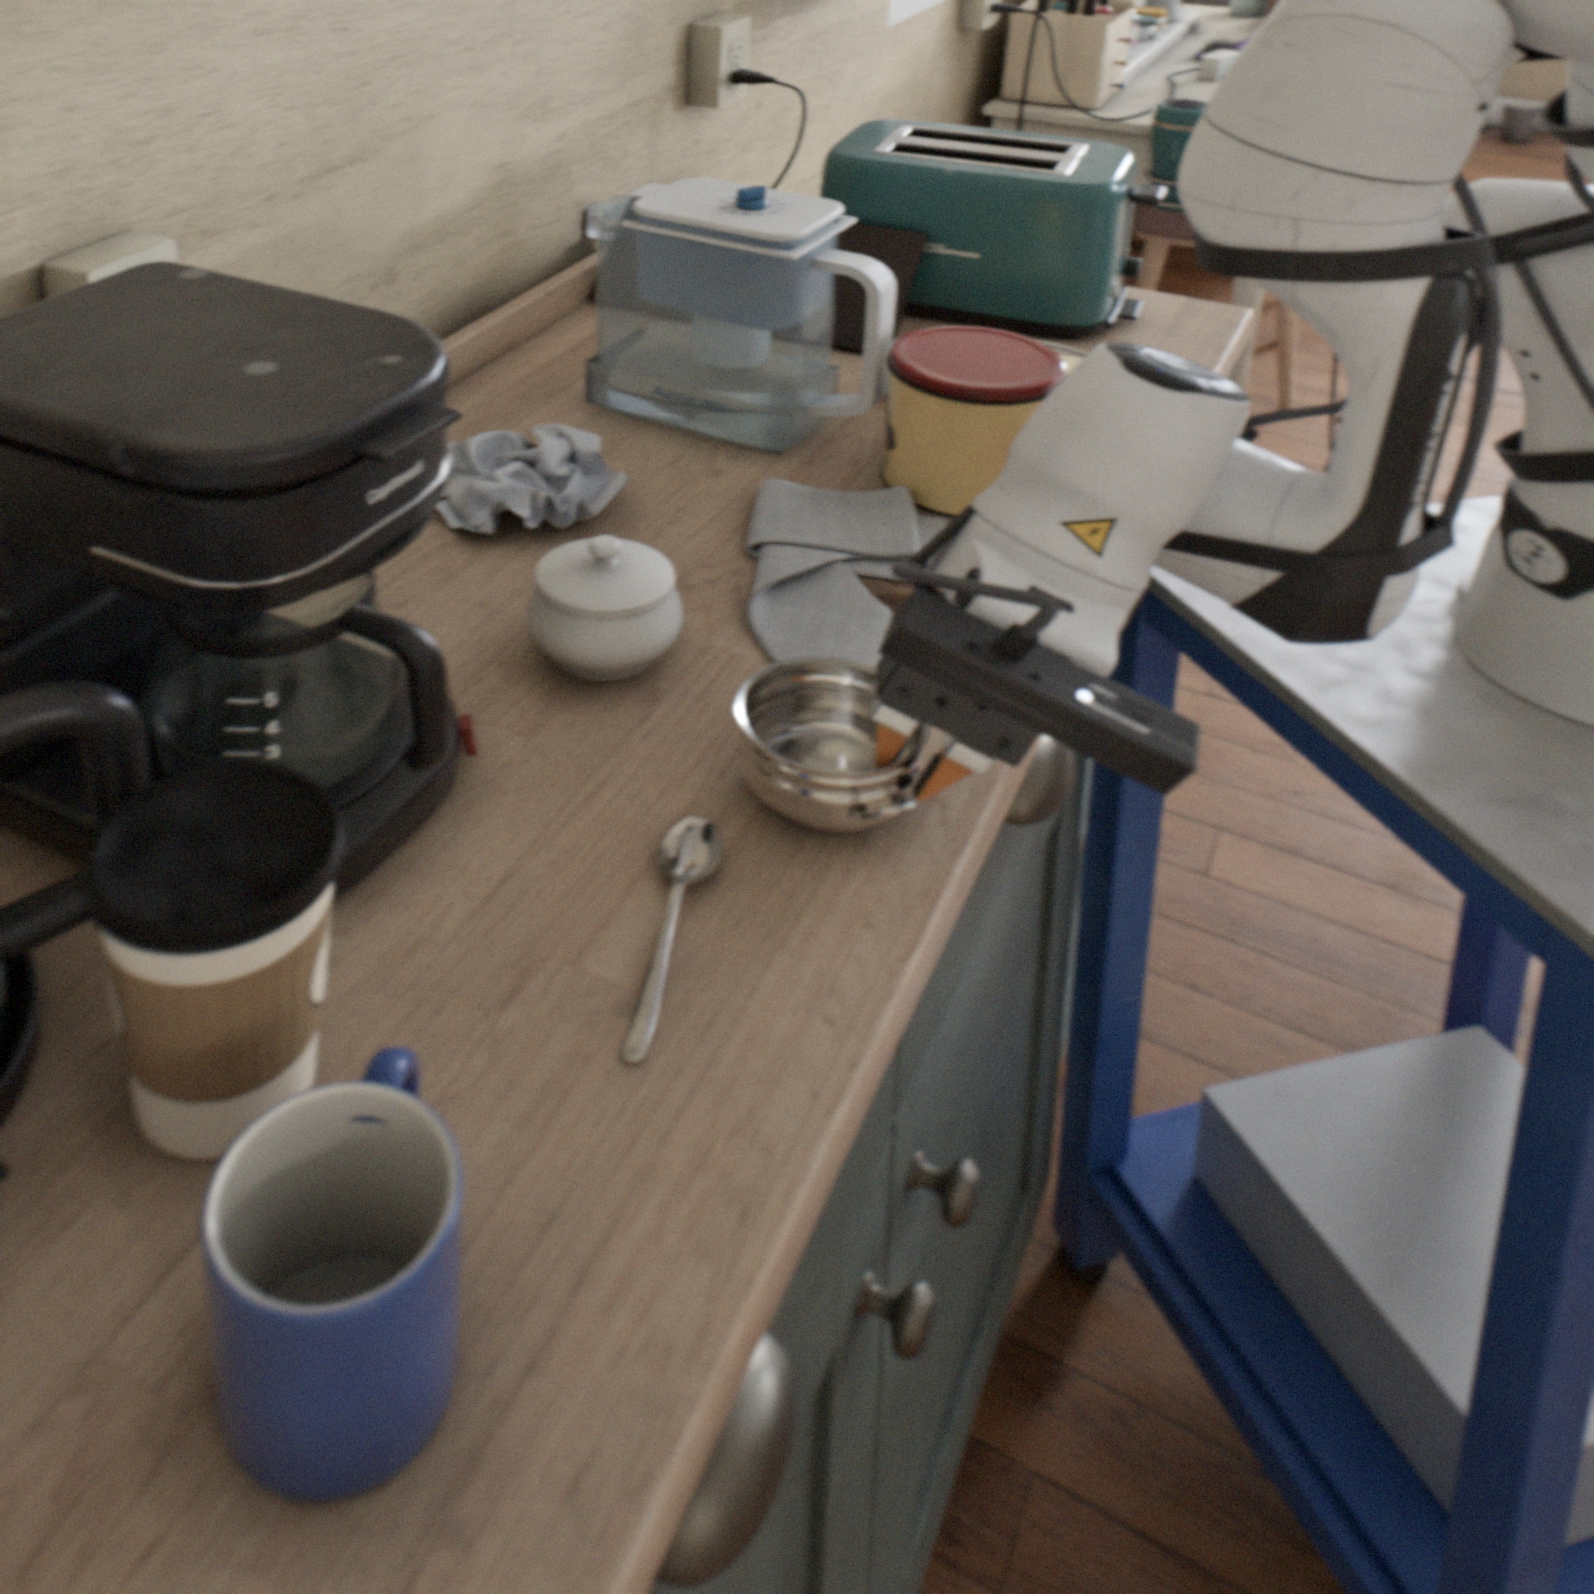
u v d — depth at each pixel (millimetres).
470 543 1097
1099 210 1387
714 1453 650
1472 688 1051
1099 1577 1227
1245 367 2588
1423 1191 1259
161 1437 582
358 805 811
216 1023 638
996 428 1106
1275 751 2034
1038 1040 1270
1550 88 4729
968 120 2673
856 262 1179
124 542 722
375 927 779
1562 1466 981
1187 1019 1655
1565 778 974
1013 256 1422
